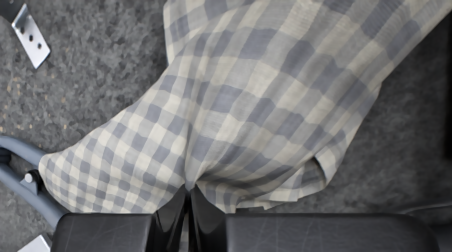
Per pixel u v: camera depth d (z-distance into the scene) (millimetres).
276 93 90
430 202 114
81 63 172
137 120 140
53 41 174
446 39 104
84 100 181
